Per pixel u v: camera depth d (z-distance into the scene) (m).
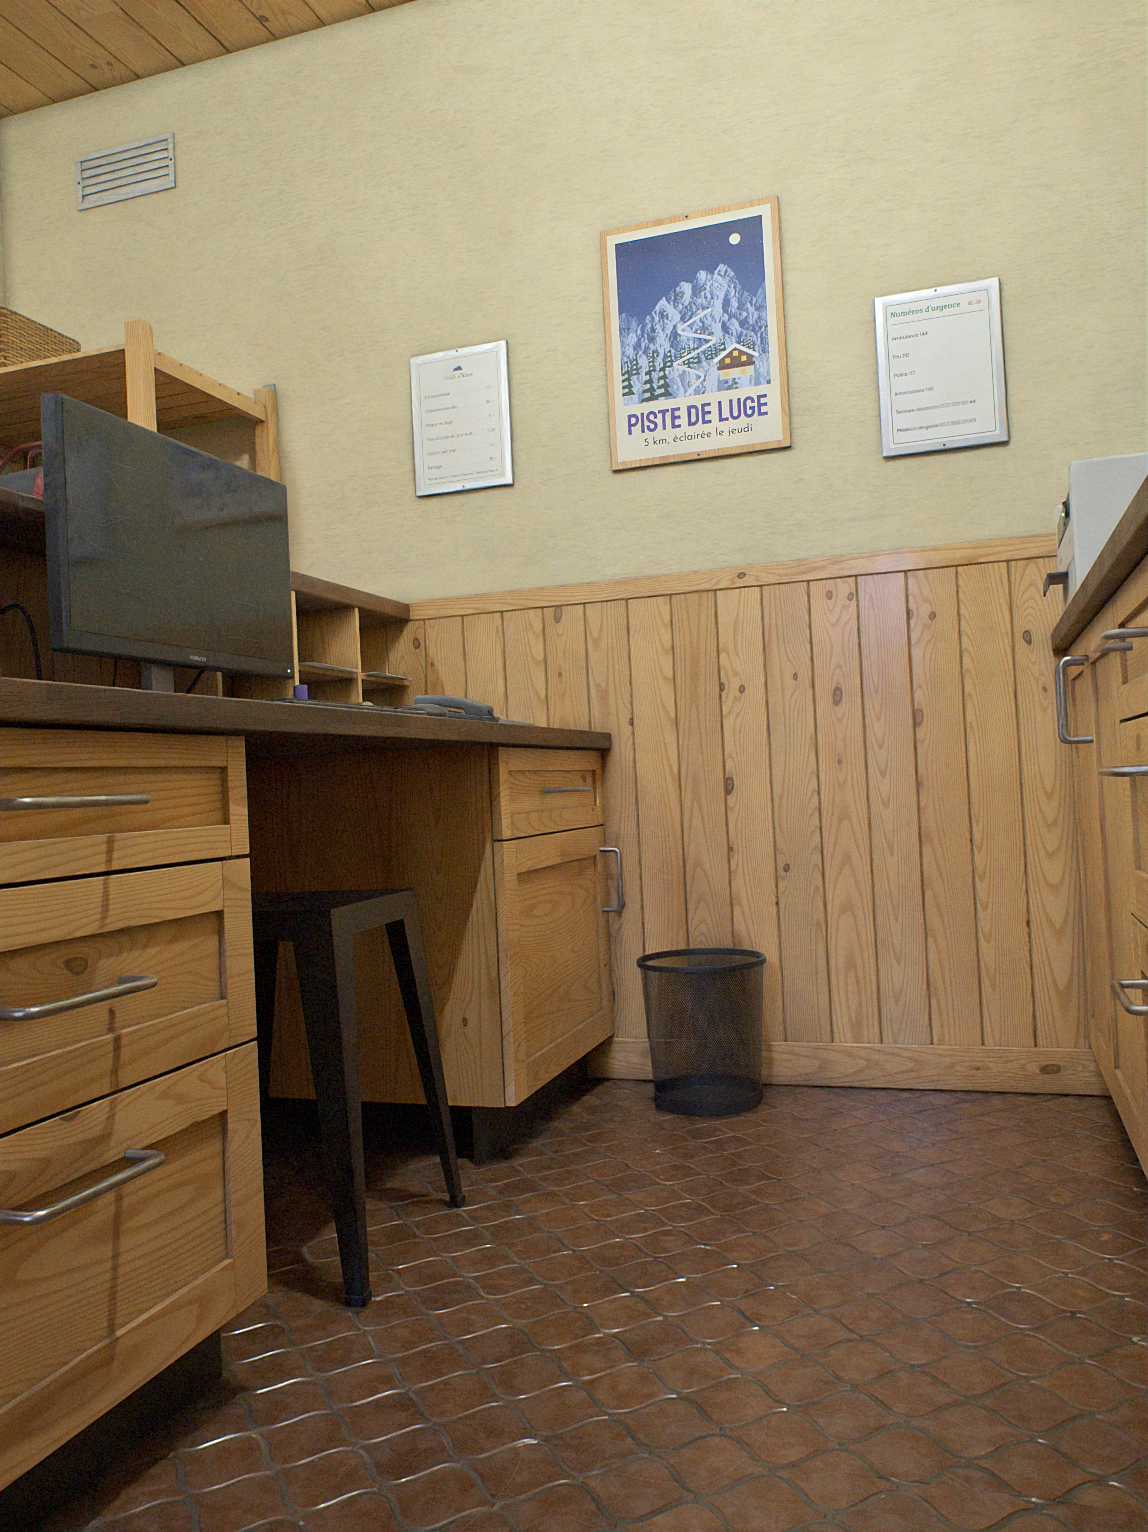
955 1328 1.366
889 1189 1.830
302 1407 1.261
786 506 2.485
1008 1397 1.212
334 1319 1.470
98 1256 1.082
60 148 3.096
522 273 2.678
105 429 1.622
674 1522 1.035
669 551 2.565
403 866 2.100
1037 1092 2.314
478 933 2.053
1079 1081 2.289
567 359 2.643
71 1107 1.065
